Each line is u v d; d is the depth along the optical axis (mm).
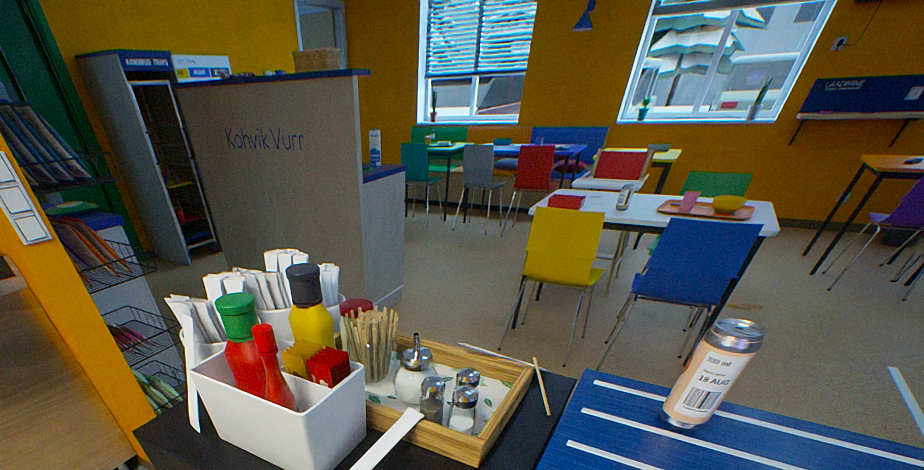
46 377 1418
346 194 2432
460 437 534
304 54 2103
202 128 2708
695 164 4423
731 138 4169
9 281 1240
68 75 3304
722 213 2047
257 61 4583
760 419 564
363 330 610
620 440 543
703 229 1707
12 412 1370
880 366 2286
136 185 3856
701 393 503
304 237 2799
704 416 523
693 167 4445
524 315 2796
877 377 2208
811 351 2435
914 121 3539
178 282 3795
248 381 554
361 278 2748
